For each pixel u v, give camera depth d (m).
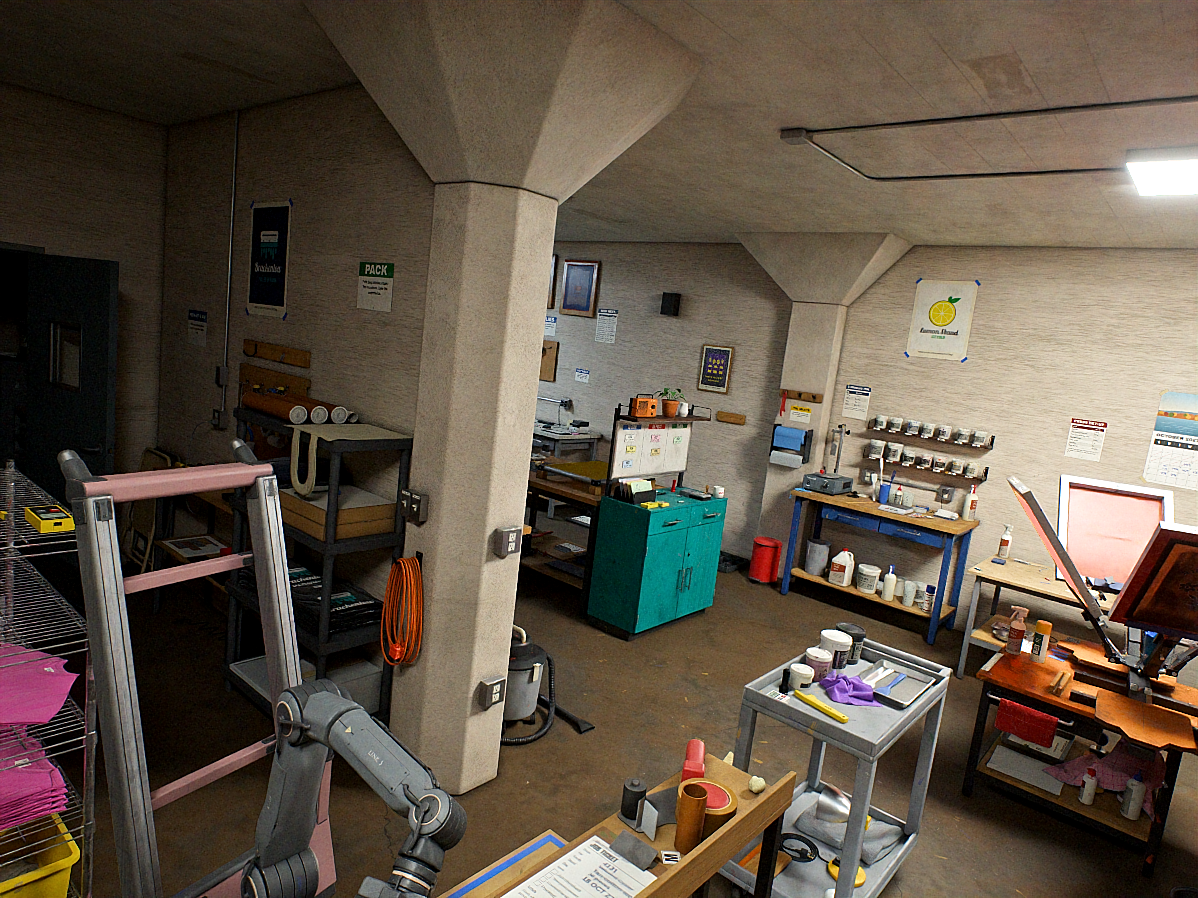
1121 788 3.350
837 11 2.213
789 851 2.778
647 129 3.129
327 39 2.958
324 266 3.732
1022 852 3.197
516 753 3.484
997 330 5.682
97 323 4.138
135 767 1.476
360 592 3.443
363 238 3.502
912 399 6.102
